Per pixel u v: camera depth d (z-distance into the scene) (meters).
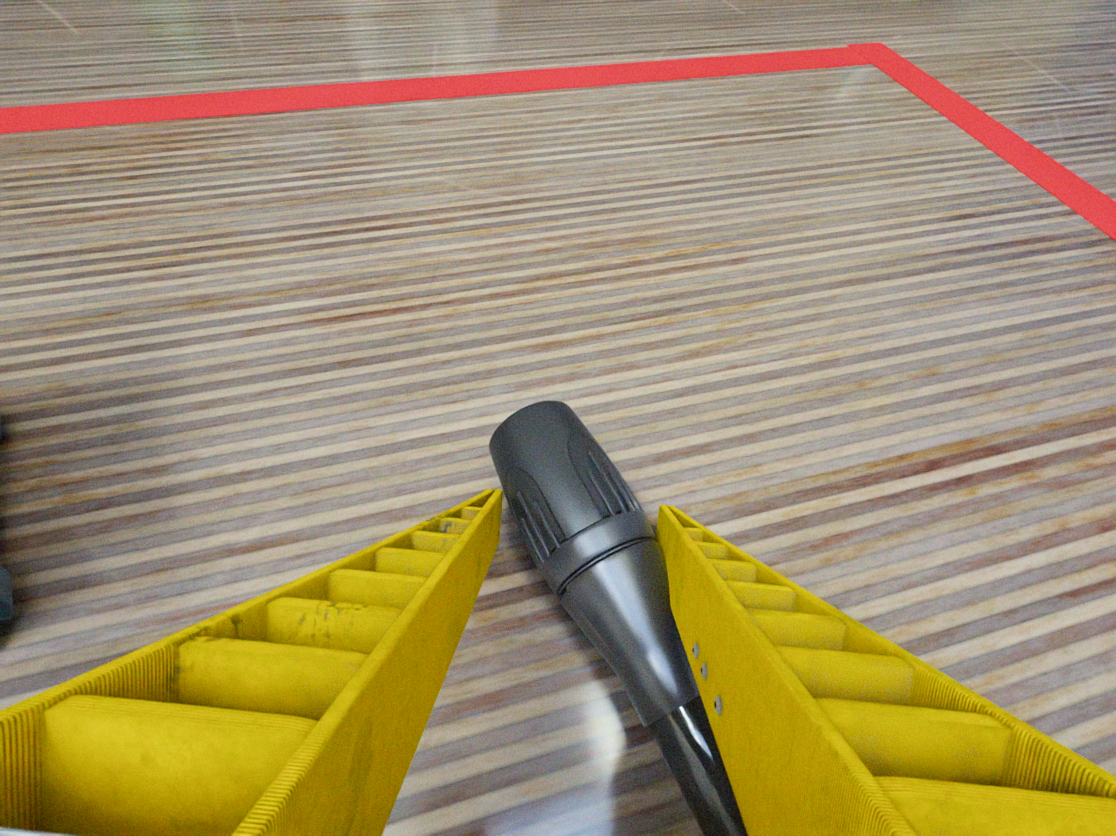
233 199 0.258
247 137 0.292
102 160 0.273
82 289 0.217
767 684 0.066
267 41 0.367
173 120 0.299
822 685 0.069
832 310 0.228
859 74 0.374
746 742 0.072
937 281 0.242
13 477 0.167
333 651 0.060
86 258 0.229
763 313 0.225
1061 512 0.175
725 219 0.264
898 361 0.212
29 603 0.145
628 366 0.205
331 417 0.185
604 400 0.194
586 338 0.212
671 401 0.195
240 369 0.196
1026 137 0.328
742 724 0.074
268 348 0.203
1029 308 0.234
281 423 0.183
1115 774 0.132
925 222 0.270
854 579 0.159
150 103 0.309
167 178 0.266
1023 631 0.152
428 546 0.106
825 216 0.269
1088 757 0.134
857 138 0.319
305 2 0.412
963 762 0.058
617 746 0.131
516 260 0.239
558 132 0.309
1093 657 0.148
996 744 0.057
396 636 0.064
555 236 0.251
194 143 0.286
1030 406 0.201
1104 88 0.376
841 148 0.311
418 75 0.345
